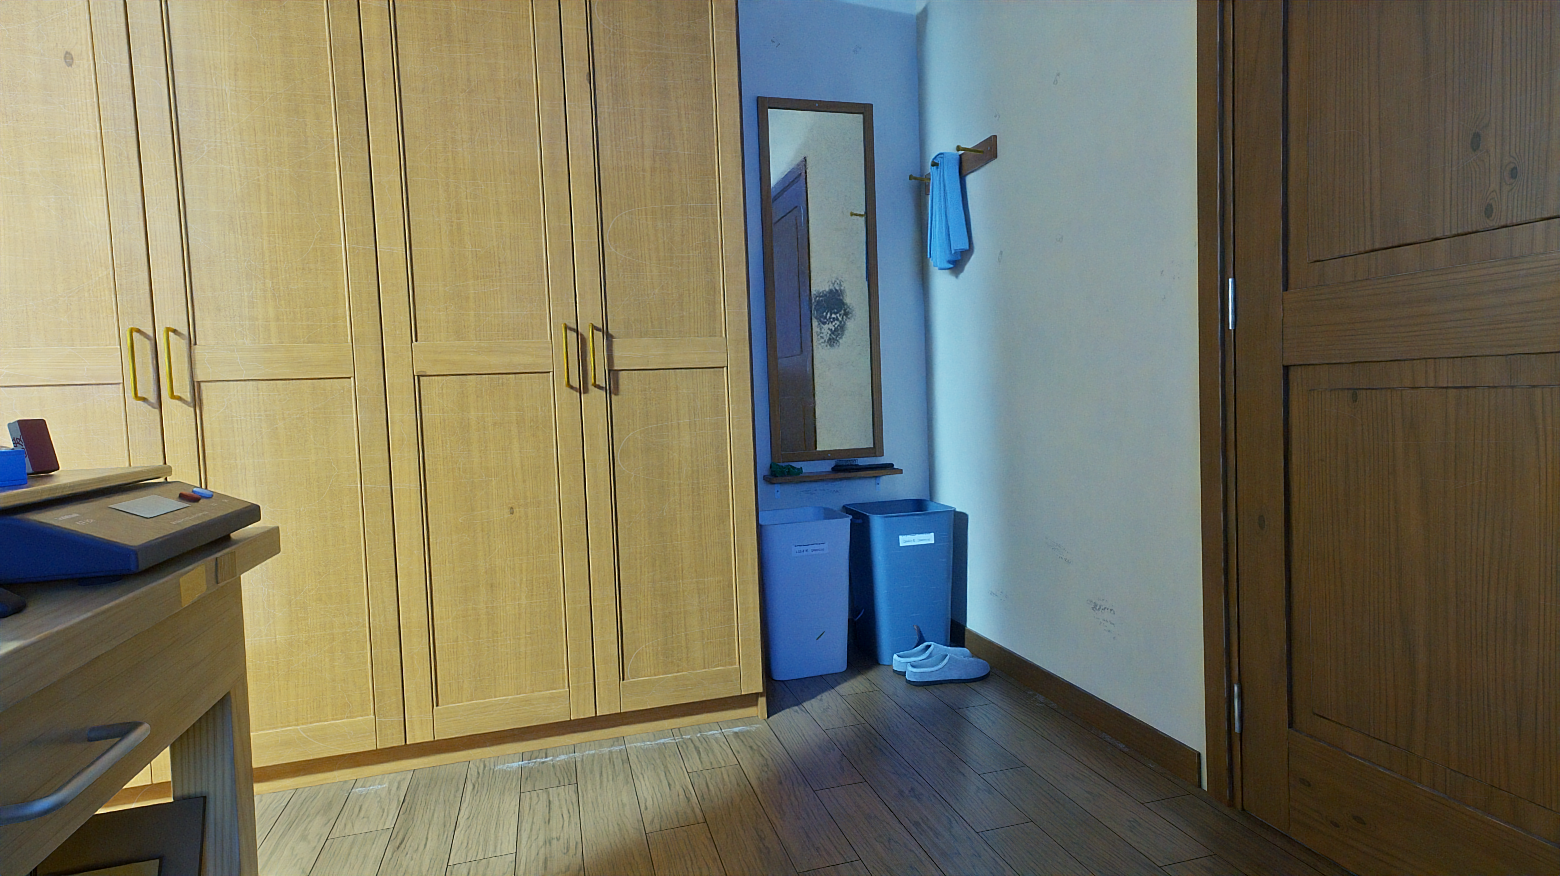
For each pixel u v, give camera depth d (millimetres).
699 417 2200
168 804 832
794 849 1642
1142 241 1920
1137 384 1958
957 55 2699
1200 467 1767
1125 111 1955
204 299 1874
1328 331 1485
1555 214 1162
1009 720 2226
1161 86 1842
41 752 524
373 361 1967
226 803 853
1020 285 2410
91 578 638
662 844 1680
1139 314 1940
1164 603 1911
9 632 509
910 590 2690
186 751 841
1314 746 1558
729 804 1830
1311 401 1528
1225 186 1683
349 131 1936
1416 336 1340
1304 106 1524
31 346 1791
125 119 1816
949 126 2772
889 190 2966
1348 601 1480
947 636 2744
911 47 2970
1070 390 2206
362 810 1878
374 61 1946
